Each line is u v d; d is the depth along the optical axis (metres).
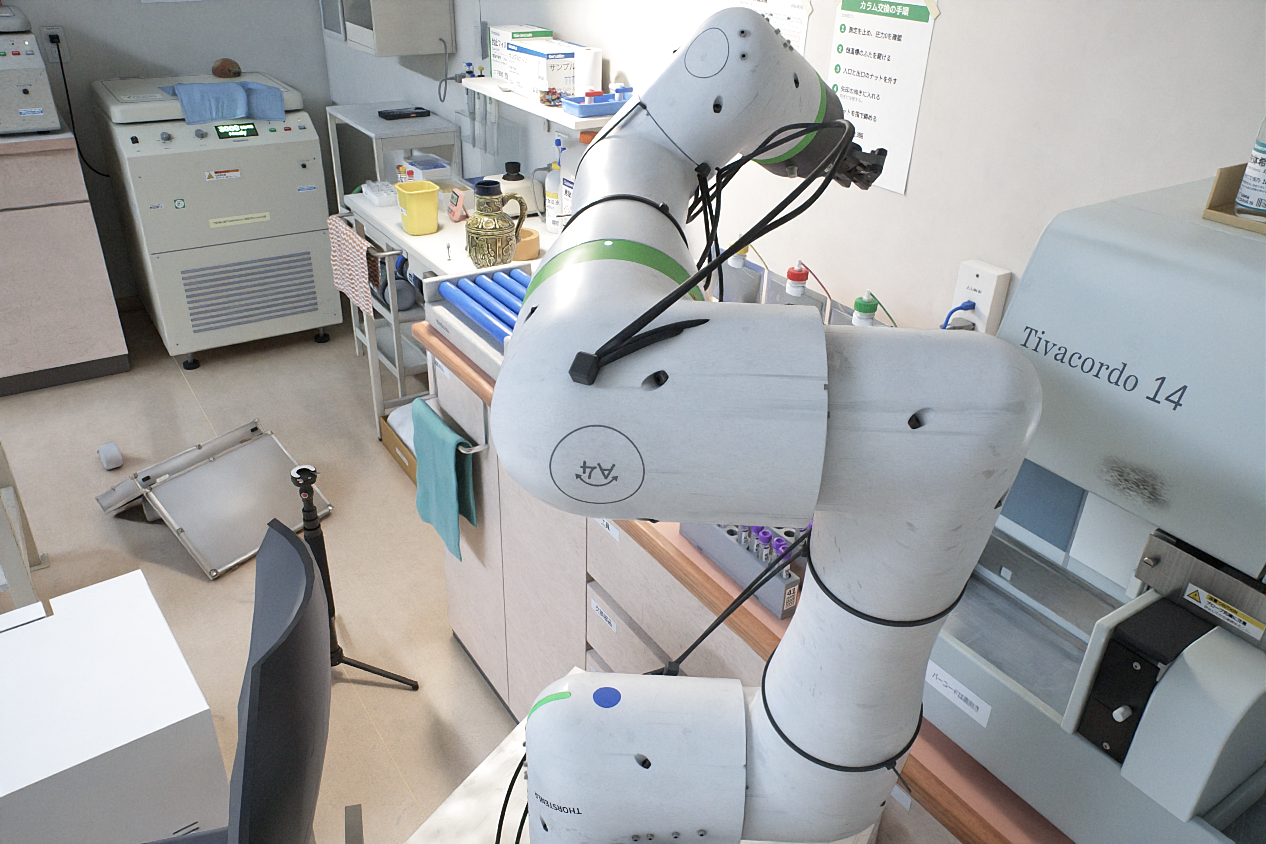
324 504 2.666
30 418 3.114
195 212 3.193
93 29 3.450
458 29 2.829
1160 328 0.809
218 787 1.556
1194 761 0.732
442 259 2.233
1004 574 1.056
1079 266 0.866
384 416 2.999
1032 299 0.899
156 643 1.604
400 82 3.314
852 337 0.502
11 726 1.439
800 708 0.681
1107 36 1.239
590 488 0.487
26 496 2.723
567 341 0.486
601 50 2.116
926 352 0.493
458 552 1.873
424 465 1.905
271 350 3.625
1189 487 0.784
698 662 1.288
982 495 0.500
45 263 3.082
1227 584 0.757
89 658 1.569
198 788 1.532
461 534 2.007
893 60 1.531
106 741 1.419
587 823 0.761
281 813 0.760
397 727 2.015
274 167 3.273
